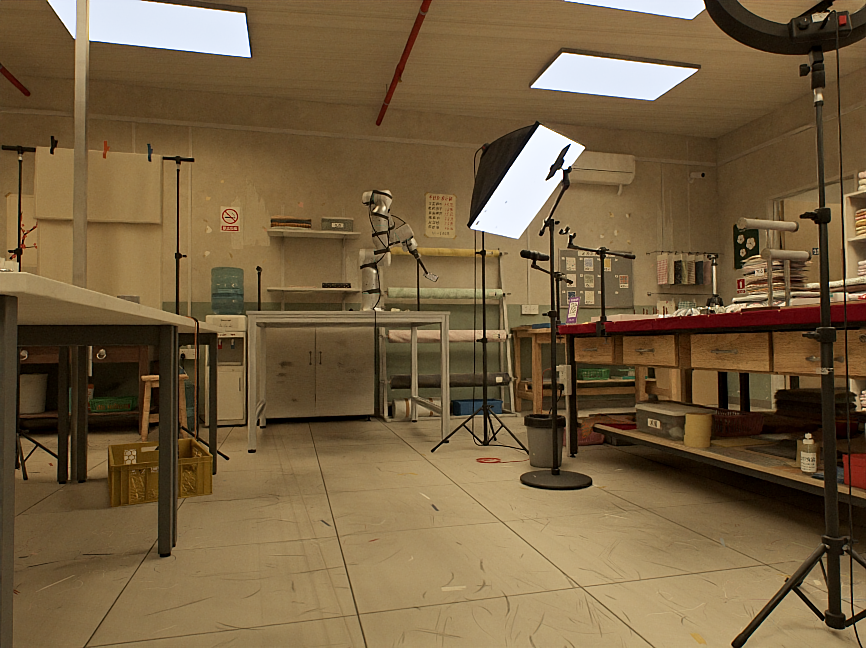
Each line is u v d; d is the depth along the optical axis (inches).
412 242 167.43
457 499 97.22
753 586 61.60
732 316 80.09
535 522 84.27
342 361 195.15
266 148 204.85
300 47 171.30
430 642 50.61
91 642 51.15
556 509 90.90
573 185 233.57
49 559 71.47
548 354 228.35
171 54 174.70
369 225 212.83
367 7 151.33
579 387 231.11
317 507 93.23
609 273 235.61
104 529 82.99
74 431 113.87
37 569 68.14
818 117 52.98
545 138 127.03
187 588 62.41
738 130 238.76
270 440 159.74
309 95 204.22
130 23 155.31
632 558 69.88
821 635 51.20
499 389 222.88
